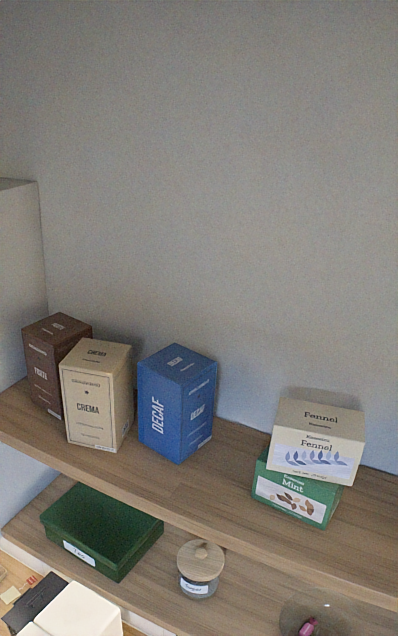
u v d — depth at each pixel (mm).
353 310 666
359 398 715
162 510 664
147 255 791
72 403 728
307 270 675
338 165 597
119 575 860
